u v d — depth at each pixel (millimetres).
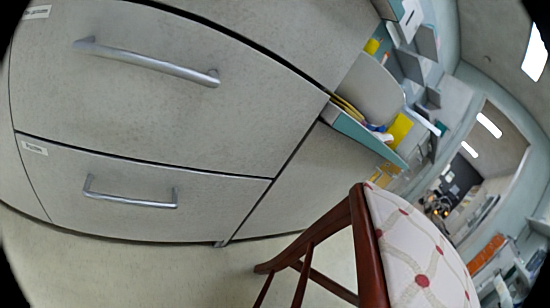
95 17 60
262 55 166
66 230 186
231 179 271
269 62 174
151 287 267
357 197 239
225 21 127
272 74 185
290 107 227
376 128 855
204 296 330
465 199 3624
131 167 176
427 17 748
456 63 1450
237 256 489
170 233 301
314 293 489
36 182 79
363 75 320
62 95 76
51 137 84
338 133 310
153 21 97
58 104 77
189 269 371
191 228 317
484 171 3129
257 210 370
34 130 58
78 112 100
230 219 351
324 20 159
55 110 76
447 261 107
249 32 143
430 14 731
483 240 926
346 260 709
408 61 851
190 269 372
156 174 202
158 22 100
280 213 429
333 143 323
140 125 153
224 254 471
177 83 147
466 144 3464
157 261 333
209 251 452
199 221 312
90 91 99
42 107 60
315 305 445
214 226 346
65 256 141
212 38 134
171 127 173
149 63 96
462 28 910
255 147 248
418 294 76
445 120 1400
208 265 413
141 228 254
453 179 4513
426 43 783
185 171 221
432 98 1462
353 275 640
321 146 313
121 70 108
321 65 201
